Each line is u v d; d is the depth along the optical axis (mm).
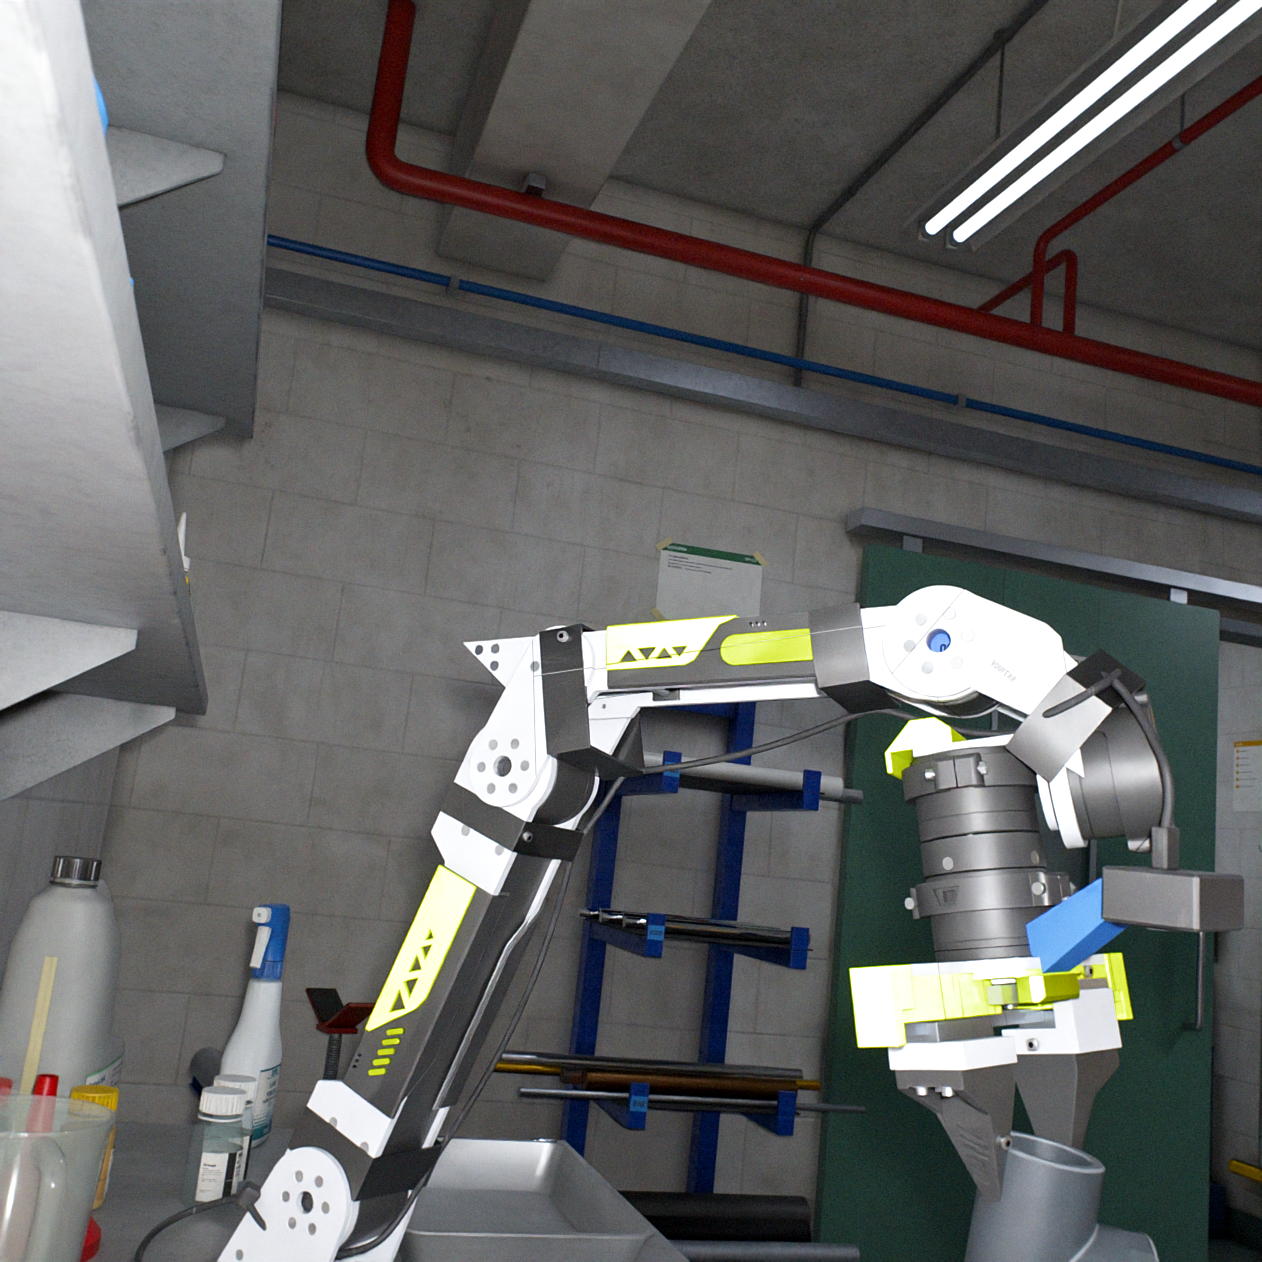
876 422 3530
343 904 2980
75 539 547
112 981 1227
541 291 3365
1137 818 557
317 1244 677
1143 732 558
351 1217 678
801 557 3481
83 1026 1178
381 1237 704
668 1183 3114
